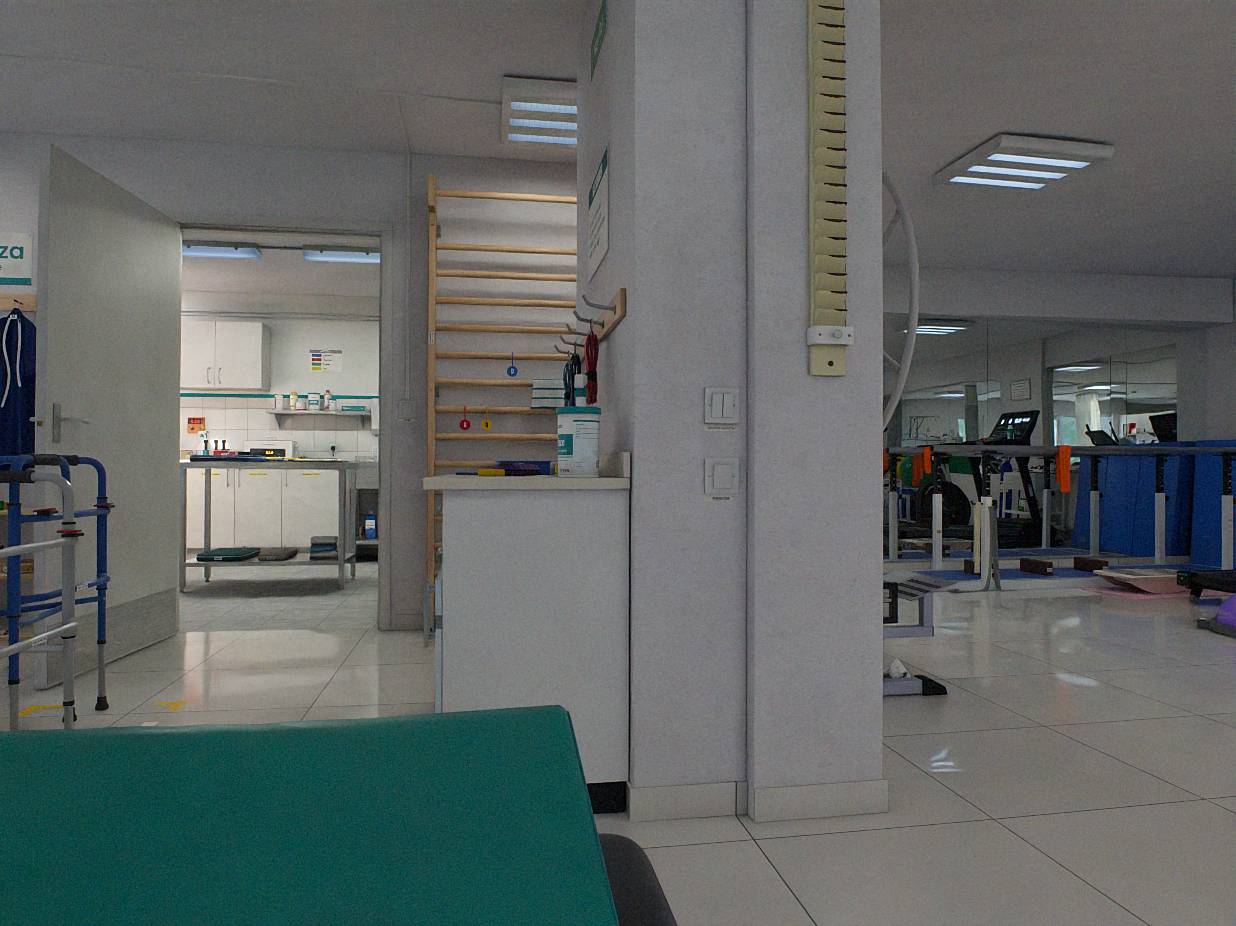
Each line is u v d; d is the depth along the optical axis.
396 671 3.284
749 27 1.932
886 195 4.797
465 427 4.107
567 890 0.532
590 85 2.722
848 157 1.940
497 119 3.768
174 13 2.860
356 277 6.893
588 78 2.776
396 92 3.486
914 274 2.174
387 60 3.214
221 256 5.833
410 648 3.709
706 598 1.923
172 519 3.911
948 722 2.625
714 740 1.923
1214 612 4.626
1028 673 3.255
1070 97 3.498
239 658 3.488
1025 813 1.919
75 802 0.578
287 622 4.318
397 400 4.147
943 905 1.512
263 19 2.907
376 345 7.660
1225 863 1.656
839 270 1.908
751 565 1.911
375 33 3.011
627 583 1.932
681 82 1.924
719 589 1.928
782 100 1.913
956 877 1.617
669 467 1.911
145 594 3.657
